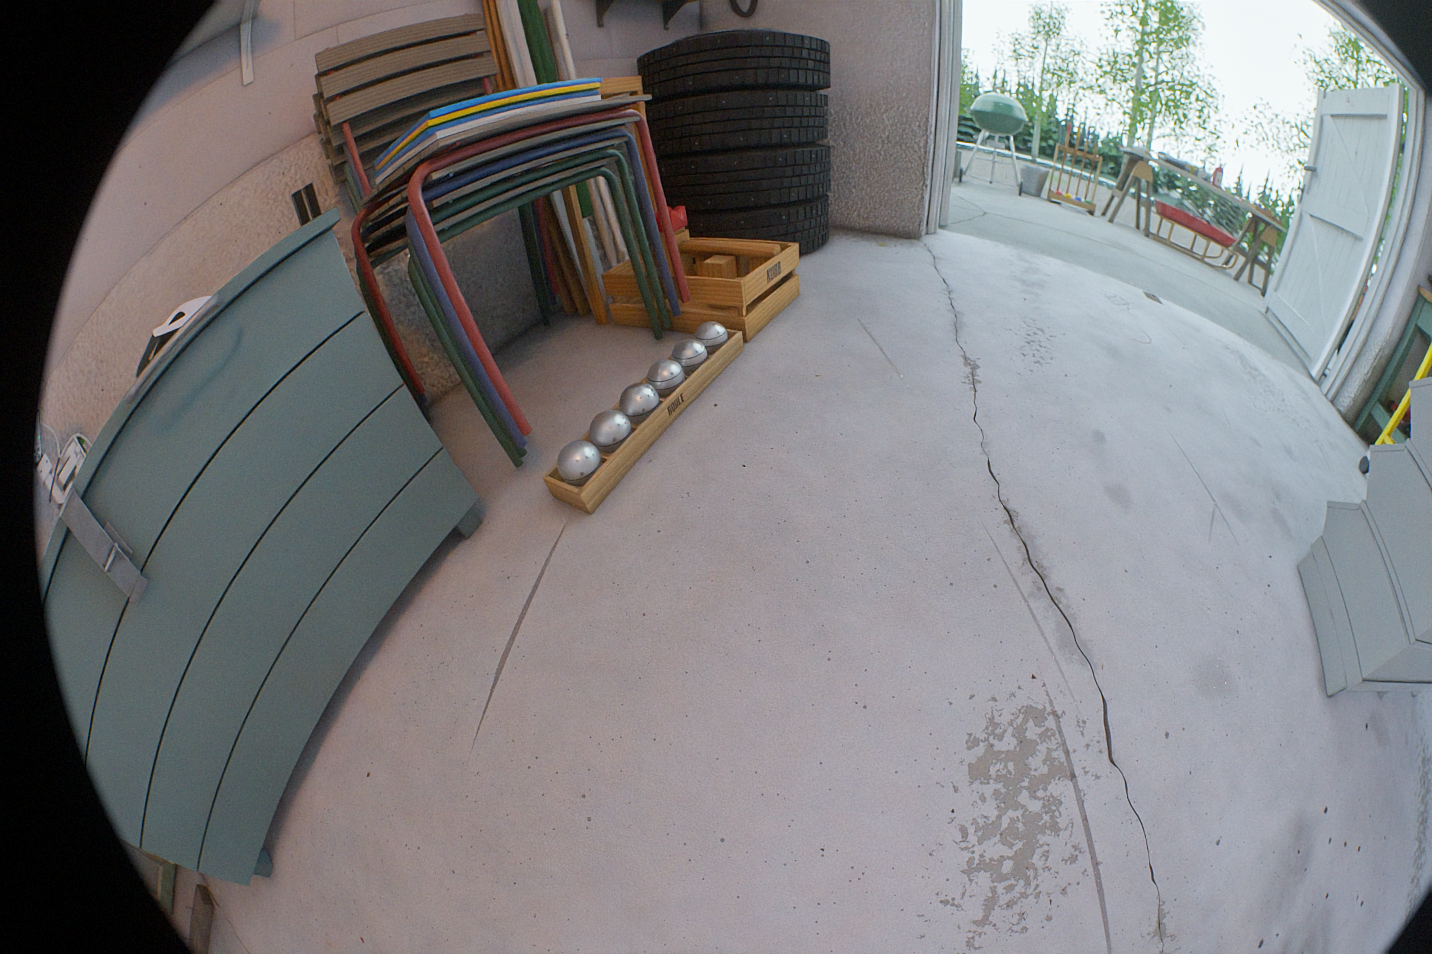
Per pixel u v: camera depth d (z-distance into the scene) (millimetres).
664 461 693
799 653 477
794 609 514
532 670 456
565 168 541
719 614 512
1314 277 920
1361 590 261
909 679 448
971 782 363
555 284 953
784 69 825
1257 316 1506
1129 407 774
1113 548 542
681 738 411
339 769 306
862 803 360
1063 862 281
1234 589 460
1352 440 728
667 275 809
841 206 1533
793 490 642
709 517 613
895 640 481
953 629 485
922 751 392
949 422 737
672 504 631
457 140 286
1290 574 450
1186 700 370
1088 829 300
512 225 910
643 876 305
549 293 980
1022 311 1070
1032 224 1944
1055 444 695
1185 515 570
